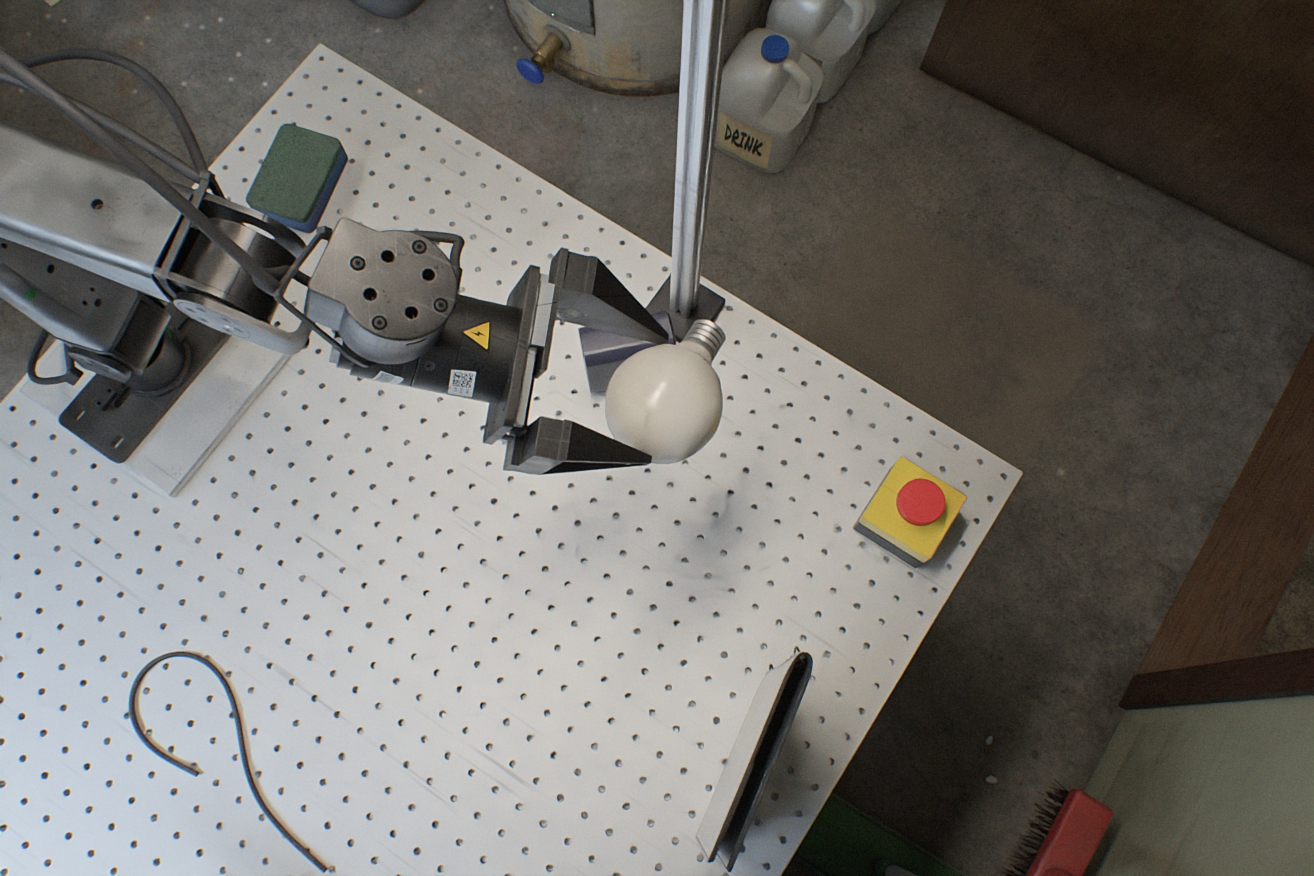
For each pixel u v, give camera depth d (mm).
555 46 1911
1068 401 1868
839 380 1080
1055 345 1895
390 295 585
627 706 992
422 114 1159
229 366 1066
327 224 1123
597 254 1116
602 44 1890
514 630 1010
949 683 1736
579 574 1025
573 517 1040
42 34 2052
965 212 1965
